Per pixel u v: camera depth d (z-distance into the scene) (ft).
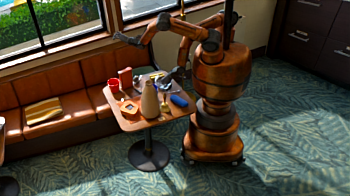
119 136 9.120
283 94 7.807
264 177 6.057
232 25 5.264
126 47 8.927
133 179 7.565
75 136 9.038
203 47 4.983
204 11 8.651
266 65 9.108
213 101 5.645
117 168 8.090
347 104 6.769
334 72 7.168
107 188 7.643
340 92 7.133
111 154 8.617
